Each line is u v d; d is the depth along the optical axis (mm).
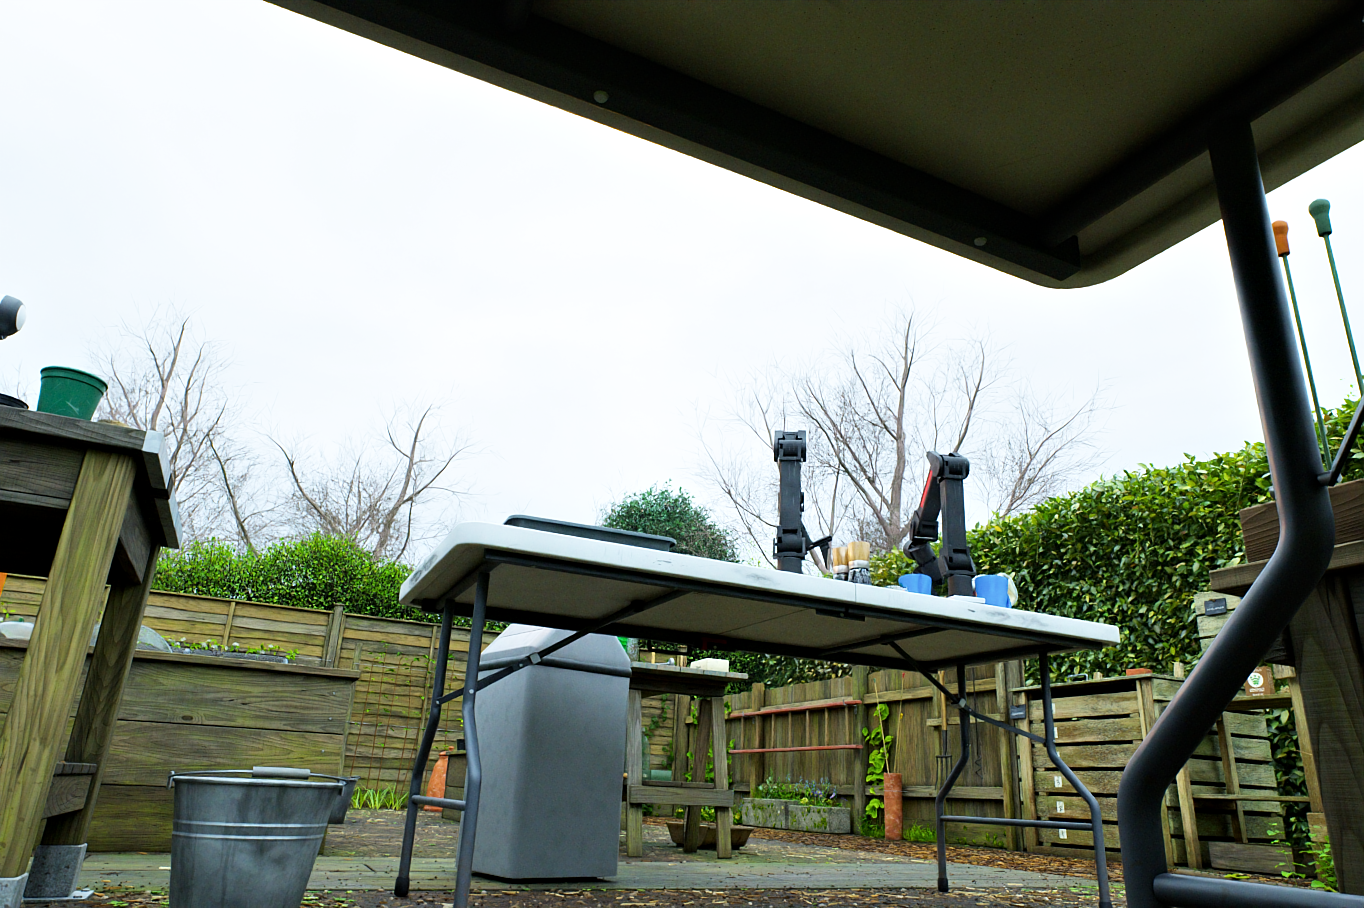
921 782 6460
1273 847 4200
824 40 558
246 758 3013
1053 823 2408
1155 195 684
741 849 4362
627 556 1834
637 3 538
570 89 562
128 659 1960
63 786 1568
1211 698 512
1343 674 638
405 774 8668
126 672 1963
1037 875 3546
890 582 9175
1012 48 558
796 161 617
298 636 8598
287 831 1519
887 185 647
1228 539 6200
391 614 9656
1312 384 729
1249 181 553
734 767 8898
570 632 2710
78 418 1553
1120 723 4950
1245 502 6068
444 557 1821
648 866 3200
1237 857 4332
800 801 7451
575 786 2597
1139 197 687
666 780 3873
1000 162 657
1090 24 538
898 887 2827
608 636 2795
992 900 2497
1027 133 628
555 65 544
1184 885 506
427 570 1967
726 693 11265
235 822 1481
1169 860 4528
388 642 8947
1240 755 4937
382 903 1948
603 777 2664
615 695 2760
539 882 2492
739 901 2278
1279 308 522
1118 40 548
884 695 6938
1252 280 533
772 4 535
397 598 9924
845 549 2323
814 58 573
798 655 2772
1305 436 494
